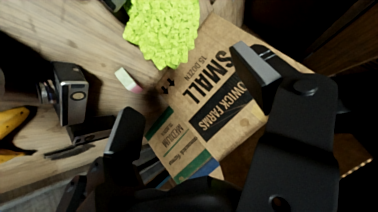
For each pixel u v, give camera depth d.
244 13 0.492
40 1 0.154
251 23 0.528
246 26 0.534
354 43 0.262
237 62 0.061
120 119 0.083
